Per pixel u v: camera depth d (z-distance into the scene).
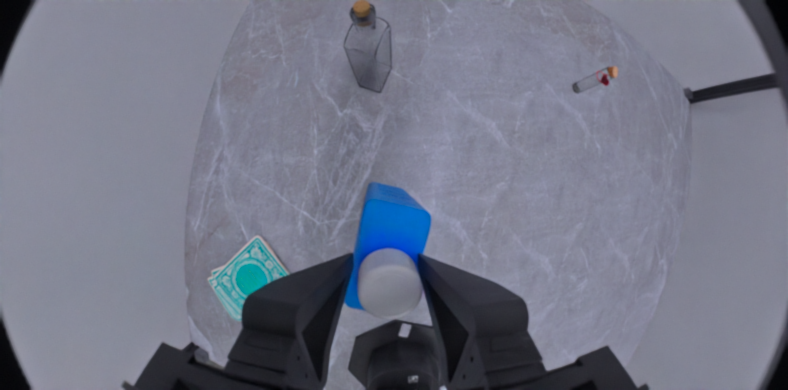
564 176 0.390
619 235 0.401
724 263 0.222
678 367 0.247
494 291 0.078
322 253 0.393
